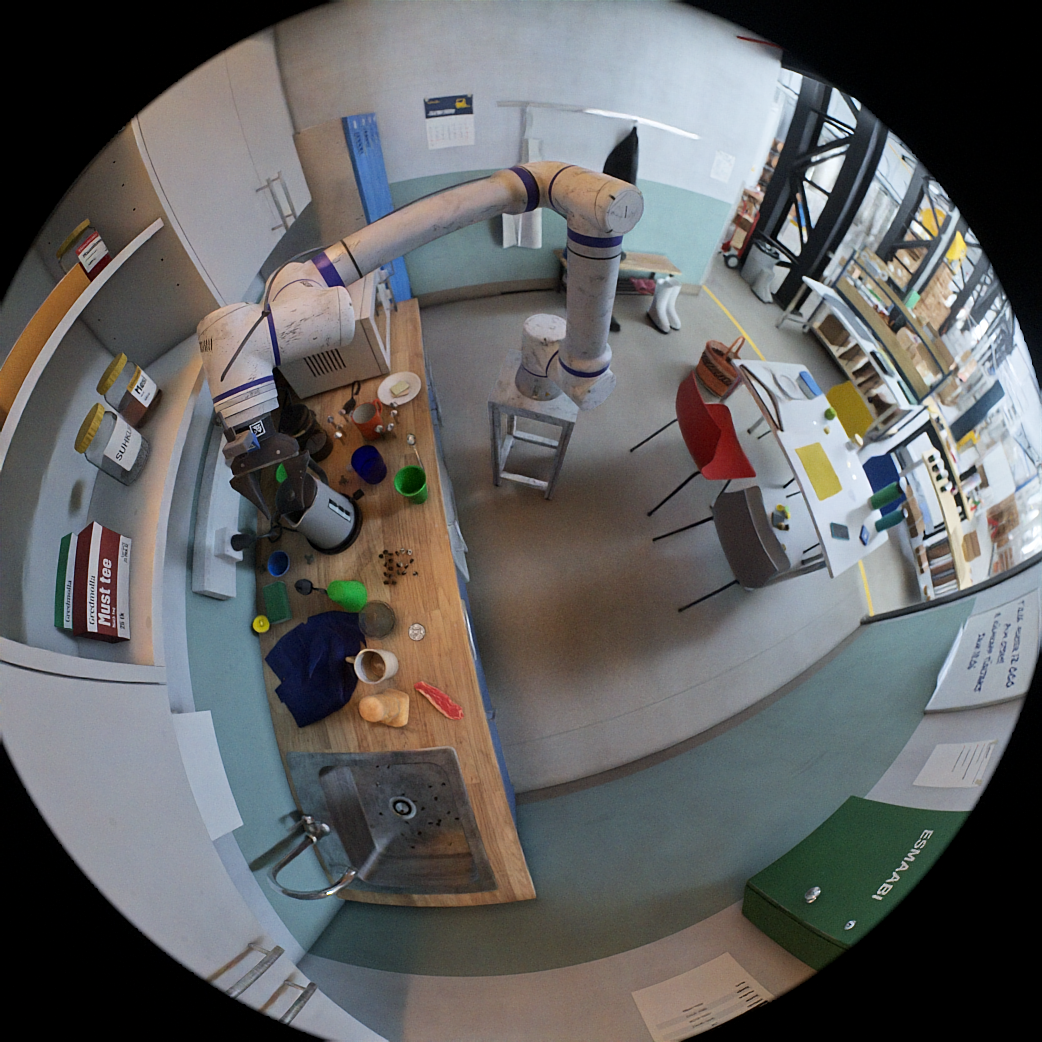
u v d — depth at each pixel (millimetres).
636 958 222
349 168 626
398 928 410
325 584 838
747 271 2896
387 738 707
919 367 2337
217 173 205
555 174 408
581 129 1131
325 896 295
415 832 736
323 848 562
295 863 457
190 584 558
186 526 576
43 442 139
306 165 545
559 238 2074
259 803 488
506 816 638
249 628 750
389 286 1009
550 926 415
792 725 1006
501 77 708
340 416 1022
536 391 1219
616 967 209
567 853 774
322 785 649
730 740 1200
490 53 501
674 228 1950
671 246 2144
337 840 580
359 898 497
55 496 178
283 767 654
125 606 212
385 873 589
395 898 512
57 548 179
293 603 818
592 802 1113
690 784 980
